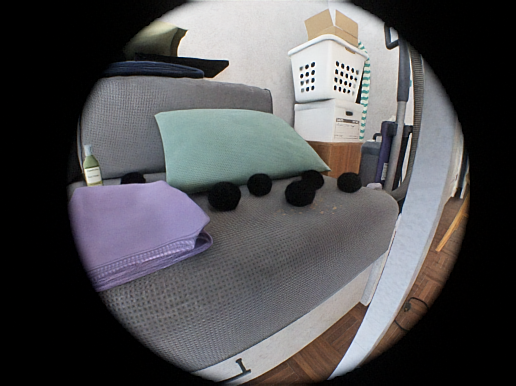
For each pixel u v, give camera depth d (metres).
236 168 0.516
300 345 0.463
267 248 0.277
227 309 0.222
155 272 0.210
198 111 0.621
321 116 1.128
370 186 0.671
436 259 0.852
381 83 1.103
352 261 0.393
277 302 0.276
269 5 1.024
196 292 0.206
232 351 0.256
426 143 0.147
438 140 0.138
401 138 0.615
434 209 0.148
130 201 0.347
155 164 0.687
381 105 1.137
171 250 0.225
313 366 0.437
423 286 0.689
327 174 1.111
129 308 0.167
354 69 1.026
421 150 0.152
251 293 0.239
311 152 0.692
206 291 0.211
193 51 0.895
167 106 0.677
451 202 1.673
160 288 0.194
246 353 0.329
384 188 0.688
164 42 0.620
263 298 0.253
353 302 0.597
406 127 0.597
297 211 0.393
